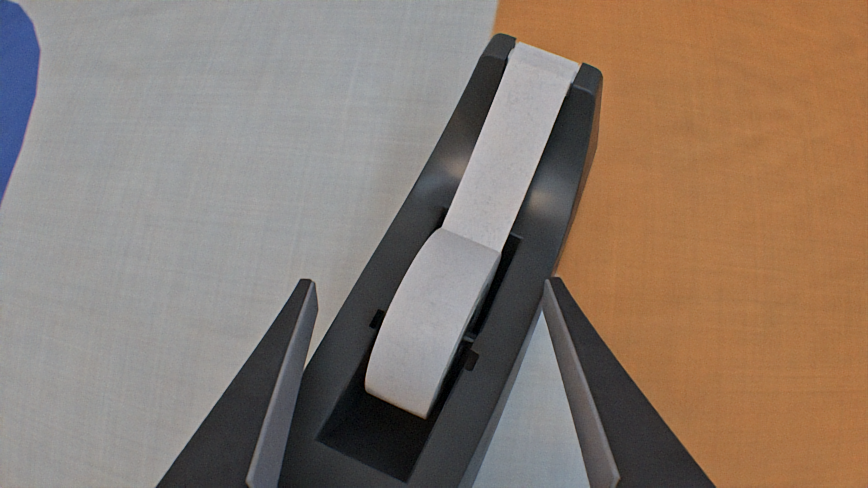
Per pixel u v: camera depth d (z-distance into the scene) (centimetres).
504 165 16.8
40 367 20.4
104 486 18.8
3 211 22.9
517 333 16.5
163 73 24.7
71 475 18.9
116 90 24.6
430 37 24.6
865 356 19.5
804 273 20.8
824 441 18.5
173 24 25.7
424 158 22.8
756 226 21.5
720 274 20.9
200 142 23.4
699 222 21.6
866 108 23.2
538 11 24.9
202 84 24.4
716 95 23.4
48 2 27.3
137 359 20.5
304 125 23.4
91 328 20.9
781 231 21.4
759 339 20.0
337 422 15.9
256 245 21.9
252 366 12.5
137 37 25.6
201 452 9.8
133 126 23.9
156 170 23.1
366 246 21.7
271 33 25.1
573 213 18.5
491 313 16.8
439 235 16.2
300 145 23.2
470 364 16.8
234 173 22.9
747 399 19.3
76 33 26.2
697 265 21.1
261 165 22.9
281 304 21.1
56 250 22.1
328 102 23.7
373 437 16.3
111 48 25.5
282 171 22.8
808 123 22.9
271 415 11.1
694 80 23.7
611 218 21.8
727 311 20.5
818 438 18.6
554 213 18.1
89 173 23.2
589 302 20.8
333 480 13.5
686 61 24.0
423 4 25.2
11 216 22.8
